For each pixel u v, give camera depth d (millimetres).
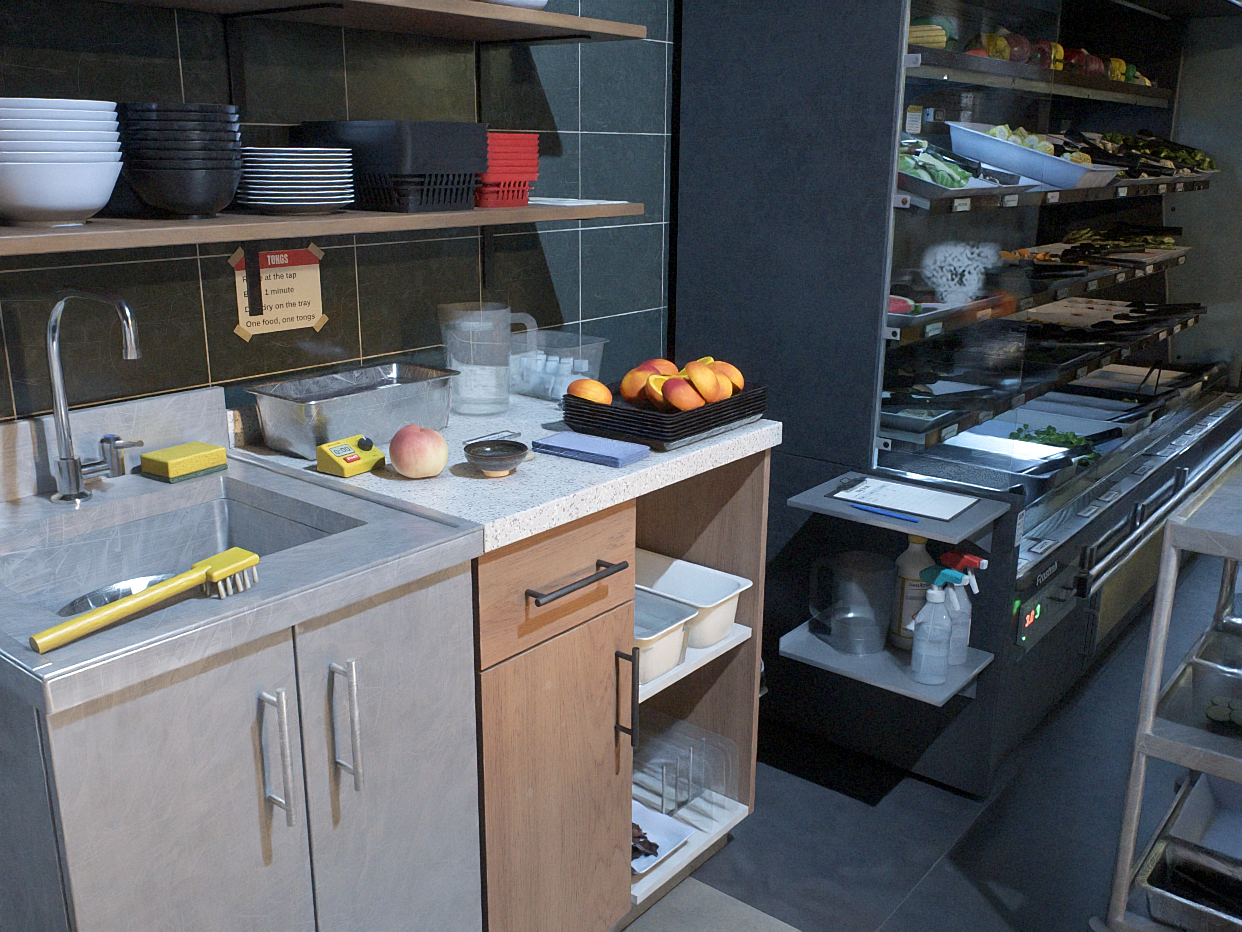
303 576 1277
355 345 1994
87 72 1551
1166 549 1597
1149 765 2593
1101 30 4196
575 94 2321
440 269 2118
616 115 2433
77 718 1073
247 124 1754
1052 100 4114
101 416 1613
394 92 1962
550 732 1659
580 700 1703
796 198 2400
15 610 1176
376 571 1310
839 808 2411
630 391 1901
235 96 1721
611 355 2568
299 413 1695
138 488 1595
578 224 2400
